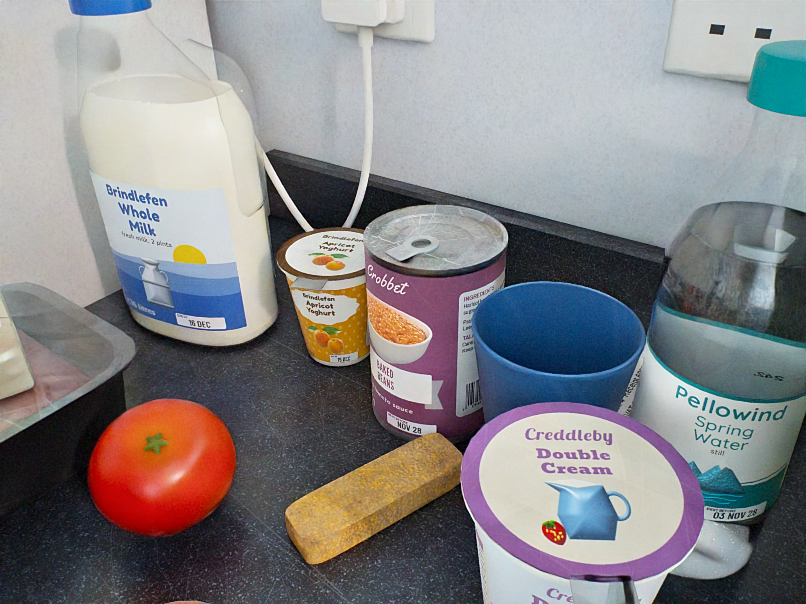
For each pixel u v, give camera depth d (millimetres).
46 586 300
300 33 531
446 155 501
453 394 352
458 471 340
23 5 425
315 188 573
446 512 330
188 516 300
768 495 268
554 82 427
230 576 302
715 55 358
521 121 453
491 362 290
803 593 289
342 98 535
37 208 470
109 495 290
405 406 360
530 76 435
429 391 350
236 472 355
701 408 249
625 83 402
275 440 375
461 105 474
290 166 579
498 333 336
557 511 213
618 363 320
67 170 480
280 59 556
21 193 458
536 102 440
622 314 316
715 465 258
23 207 462
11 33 424
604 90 411
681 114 391
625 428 245
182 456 296
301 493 342
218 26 581
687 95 384
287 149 599
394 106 509
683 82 383
